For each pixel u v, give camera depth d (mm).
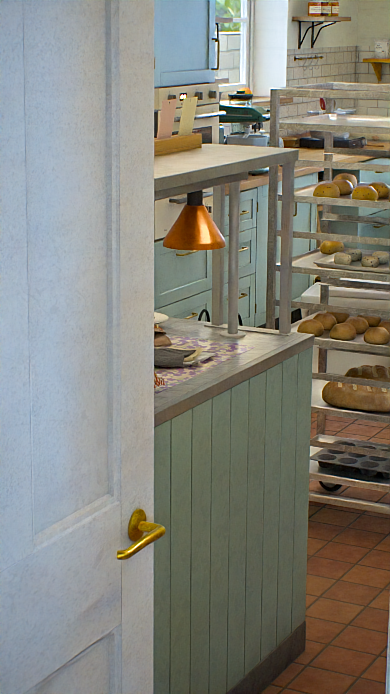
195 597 3374
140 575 2309
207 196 6784
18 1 1833
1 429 1909
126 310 2171
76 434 2101
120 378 2180
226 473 3450
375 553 4777
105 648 2259
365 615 4289
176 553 3258
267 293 4832
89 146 2043
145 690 2371
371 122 4947
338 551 4792
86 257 2070
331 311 4766
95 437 2151
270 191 4752
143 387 2247
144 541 2189
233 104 7590
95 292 2103
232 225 3741
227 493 3468
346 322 4961
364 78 10076
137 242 2178
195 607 3380
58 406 2048
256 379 3545
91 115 2038
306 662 3978
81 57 1997
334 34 9668
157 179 3078
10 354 1908
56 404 2042
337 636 4144
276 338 3789
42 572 2042
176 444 3197
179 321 3983
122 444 2207
